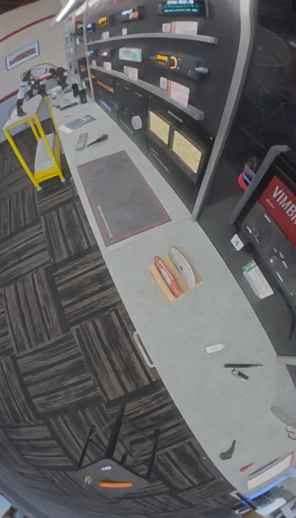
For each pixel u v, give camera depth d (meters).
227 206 0.429
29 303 1.358
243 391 0.403
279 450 0.281
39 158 1.642
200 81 0.271
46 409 1.019
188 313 0.495
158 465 0.855
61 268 1.489
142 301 0.507
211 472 0.780
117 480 0.406
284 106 0.166
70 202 1.773
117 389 1.133
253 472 0.248
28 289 1.405
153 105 0.476
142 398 1.110
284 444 0.291
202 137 0.377
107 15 0.201
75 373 1.164
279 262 0.278
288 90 0.137
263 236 0.293
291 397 0.376
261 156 0.267
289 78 0.117
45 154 1.666
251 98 0.209
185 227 0.604
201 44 0.186
